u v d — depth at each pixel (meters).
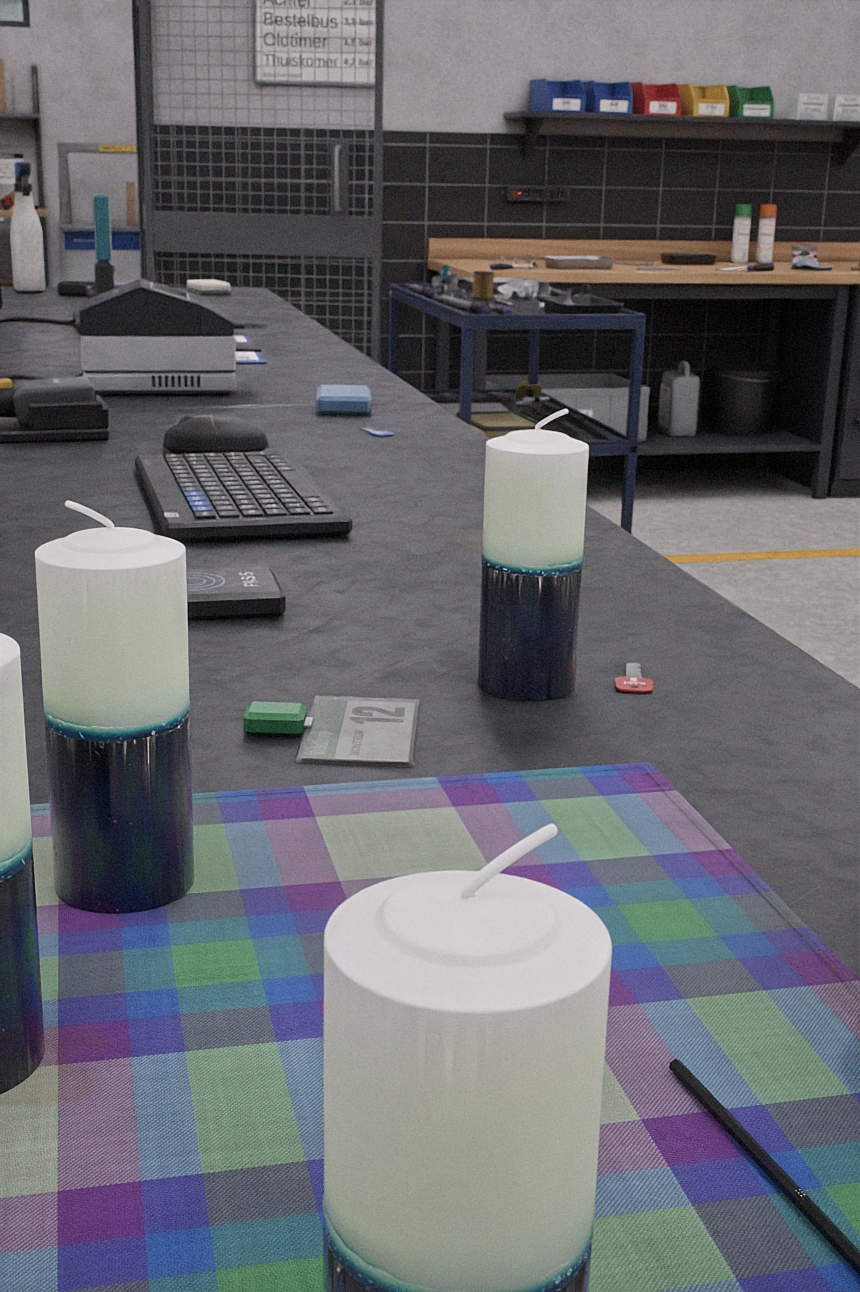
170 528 1.177
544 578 0.836
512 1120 0.282
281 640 0.956
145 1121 0.473
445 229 6.138
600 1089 0.302
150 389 1.891
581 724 0.825
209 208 5.911
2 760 0.458
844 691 0.886
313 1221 0.431
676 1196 0.445
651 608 1.042
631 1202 0.442
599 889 0.631
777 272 5.803
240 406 1.843
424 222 6.111
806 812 0.719
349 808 0.704
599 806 0.712
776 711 0.851
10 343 2.376
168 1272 0.410
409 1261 0.293
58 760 0.589
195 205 5.751
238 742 0.789
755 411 6.179
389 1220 0.293
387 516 1.291
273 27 5.754
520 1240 0.292
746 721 0.835
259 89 5.825
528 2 5.946
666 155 6.246
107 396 1.886
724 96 6.018
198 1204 0.437
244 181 5.909
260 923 0.597
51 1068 0.500
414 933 0.290
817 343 6.226
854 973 0.576
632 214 6.290
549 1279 0.299
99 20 10.719
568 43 6.028
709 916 0.610
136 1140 0.464
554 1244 0.297
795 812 0.719
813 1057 0.515
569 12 5.992
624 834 0.683
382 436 1.656
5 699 0.455
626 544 1.215
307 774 0.750
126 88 10.895
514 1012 0.275
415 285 4.859
